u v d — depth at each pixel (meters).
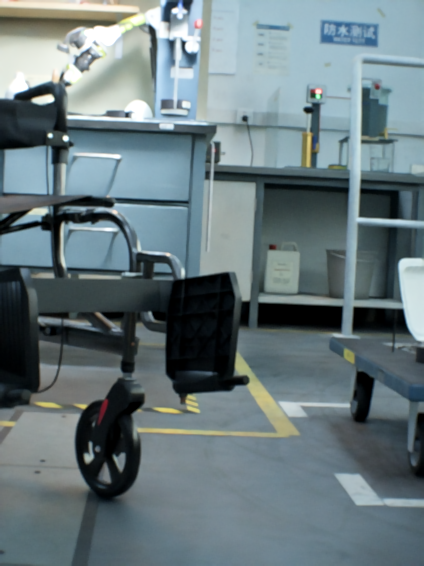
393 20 6.079
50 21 4.082
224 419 2.625
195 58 3.599
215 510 1.739
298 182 5.393
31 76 4.089
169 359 1.628
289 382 3.367
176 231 3.446
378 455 2.257
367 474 2.064
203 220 5.364
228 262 5.381
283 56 6.052
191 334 1.601
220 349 1.553
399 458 2.233
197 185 3.456
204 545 1.534
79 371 3.338
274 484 1.947
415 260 2.557
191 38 3.565
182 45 3.594
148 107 3.747
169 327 1.633
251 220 5.377
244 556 1.489
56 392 2.883
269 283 5.757
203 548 1.519
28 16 4.047
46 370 3.319
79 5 3.879
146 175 3.432
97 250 3.435
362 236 6.130
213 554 1.492
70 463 2.027
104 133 3.418
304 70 6.065
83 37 3.669
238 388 3.179
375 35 6.078
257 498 1.834
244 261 5.385
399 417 2.772
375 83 5.479
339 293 5.621
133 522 1.639
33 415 2.527
